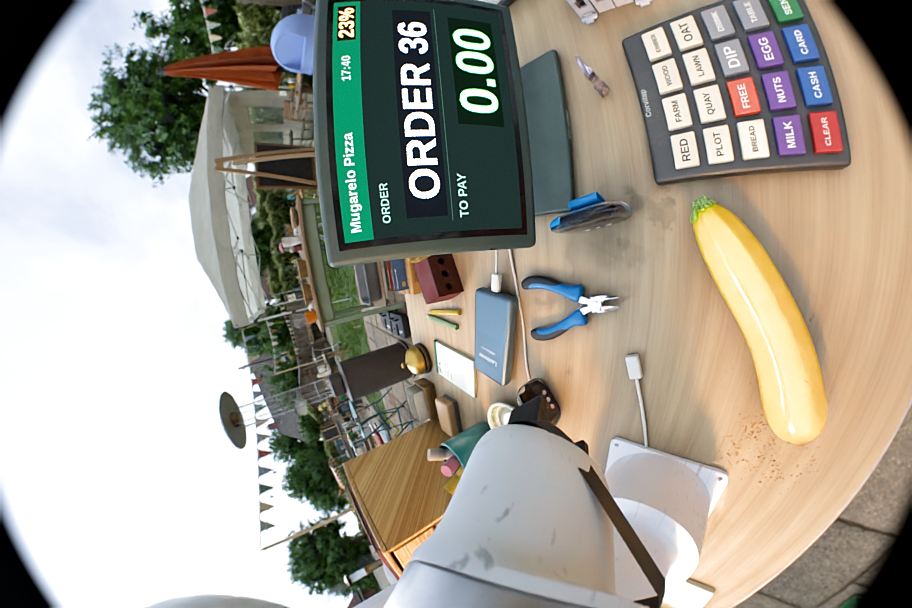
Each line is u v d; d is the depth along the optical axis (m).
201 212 3.166
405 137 0.149
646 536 0.127
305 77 4.138
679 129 0.109
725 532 0.122
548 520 0.051
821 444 0.064
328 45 0.112
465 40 0.132
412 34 0.122
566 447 0.074
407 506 0.363
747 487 0.112
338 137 0.138
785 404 0.076
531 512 0.052
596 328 0.228
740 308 0.101
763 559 0.082
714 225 0.104
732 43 0.053
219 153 2.605
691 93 0.092
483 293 0.325
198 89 4.691
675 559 0.112
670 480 0.151
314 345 12.730
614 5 0.100
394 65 0.129
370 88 0.132
